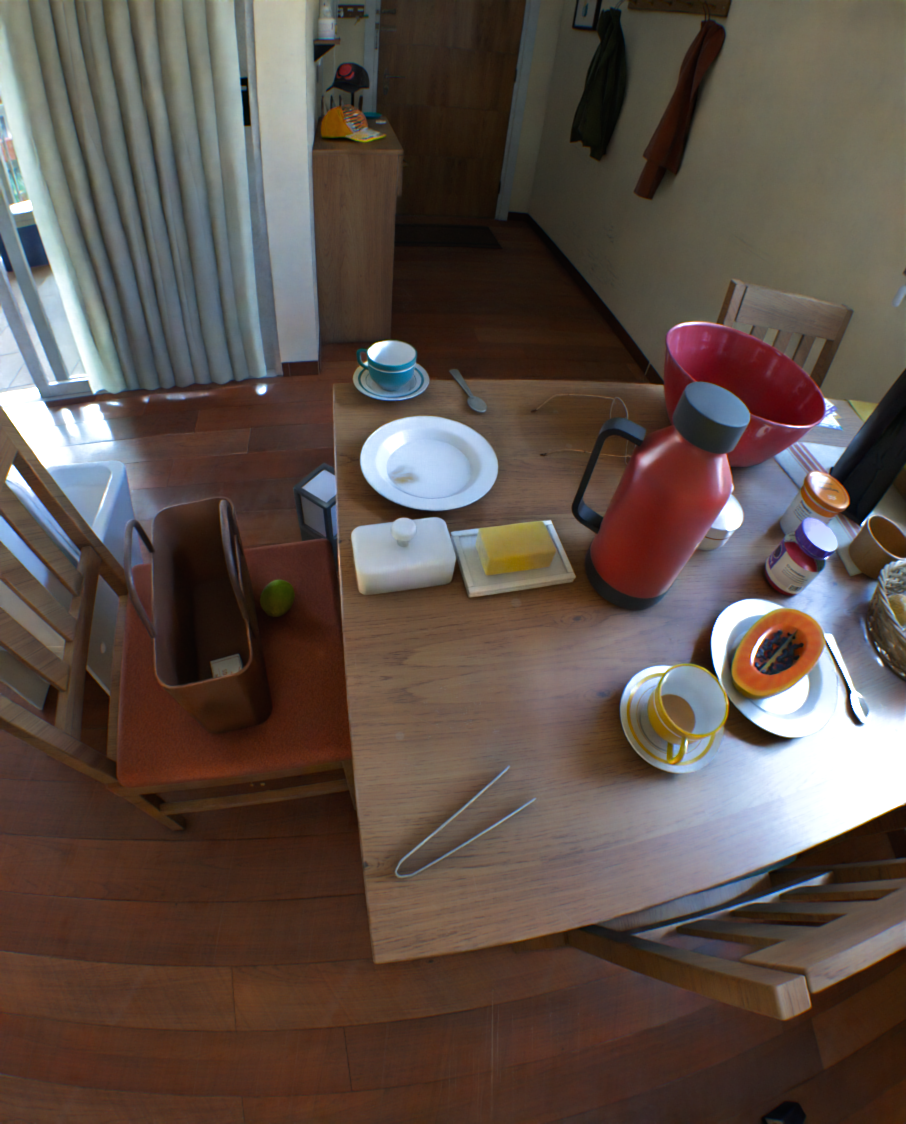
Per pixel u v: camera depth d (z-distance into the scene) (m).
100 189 1.344
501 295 2.757
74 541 0.833
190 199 1.449
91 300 1.643
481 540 0.635
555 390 0.905
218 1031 0.821
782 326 1.101
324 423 1.965
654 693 0.508
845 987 0.890
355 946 0.969
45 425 1.879
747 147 1.438
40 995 0.788
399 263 2.934
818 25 0.977
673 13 1.558
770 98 1.264
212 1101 0.726
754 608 0.628
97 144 1.241
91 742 1.172
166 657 0.696
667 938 0.552
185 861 1.036
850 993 0.878
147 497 1.680
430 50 2.604
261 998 0.878
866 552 0.690
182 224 1.524
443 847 0.456
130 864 1.011
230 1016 0.845
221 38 1.088
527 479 0.760
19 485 0.797
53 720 1.189
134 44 1.049
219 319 1.829
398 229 3.297
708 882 0.440
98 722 1.206
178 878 1.011
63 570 0.750
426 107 2.905
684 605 0.646
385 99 2.829
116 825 1.059
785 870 0.706
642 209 2.170
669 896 0.433
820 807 0.486
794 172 1.275
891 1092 0.705
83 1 0.898
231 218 1.557
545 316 2.648
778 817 0.481
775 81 1.217
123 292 1.644
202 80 1.171
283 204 1.583
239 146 1.358
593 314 2.729
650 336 2.299
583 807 0.487
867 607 0.667
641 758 0.521
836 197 1.151
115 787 0.754
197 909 0.976
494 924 0.415
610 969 0.959
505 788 0.495
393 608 0.612
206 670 0.851
